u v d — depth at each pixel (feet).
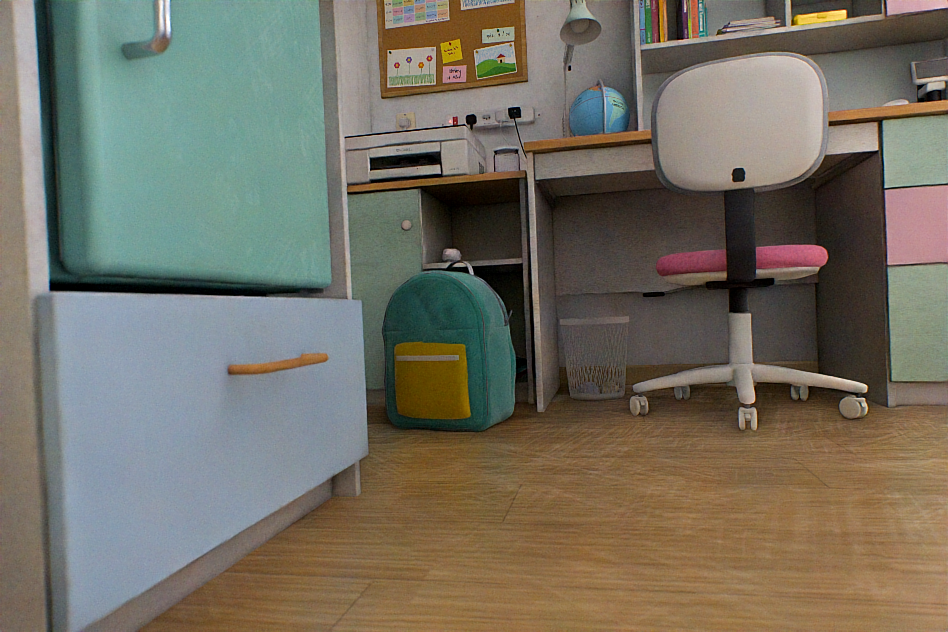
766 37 6.573
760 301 7.338
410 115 8.108
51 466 1.542
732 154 4.617
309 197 2.990
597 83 7.074
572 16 6.325
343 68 7.437
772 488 3.219
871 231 5.558
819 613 1.930
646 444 4.351
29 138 1.552
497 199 7.578
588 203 7.500
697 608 1.993
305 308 2.777
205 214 2.213
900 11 6.182
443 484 3.558
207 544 2.057
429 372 5.067
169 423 1.905
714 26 7.302
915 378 5.269
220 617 2.073
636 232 7.395
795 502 2.984
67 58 1.752
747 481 3.362
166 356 1.903
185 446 1.971
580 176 5.835
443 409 5.034
